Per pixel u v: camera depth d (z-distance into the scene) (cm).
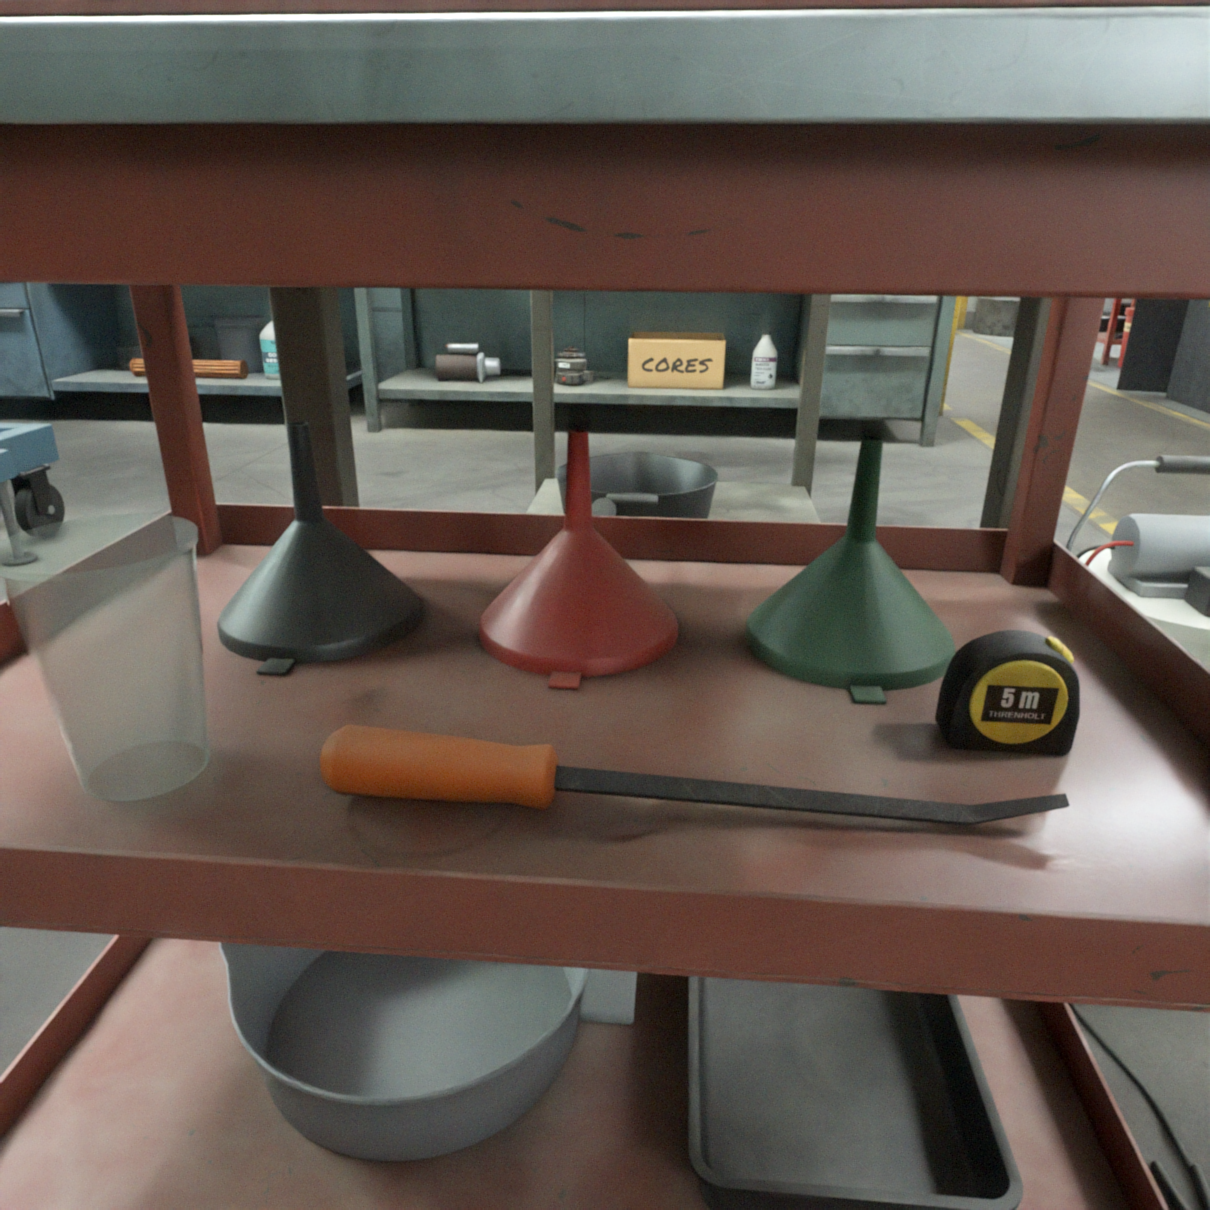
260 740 53.1
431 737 47.1
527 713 56.3
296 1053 70.1
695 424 399.5
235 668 61.7
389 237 27.1
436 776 45.7
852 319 345.4
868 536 62.1
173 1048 70.9
